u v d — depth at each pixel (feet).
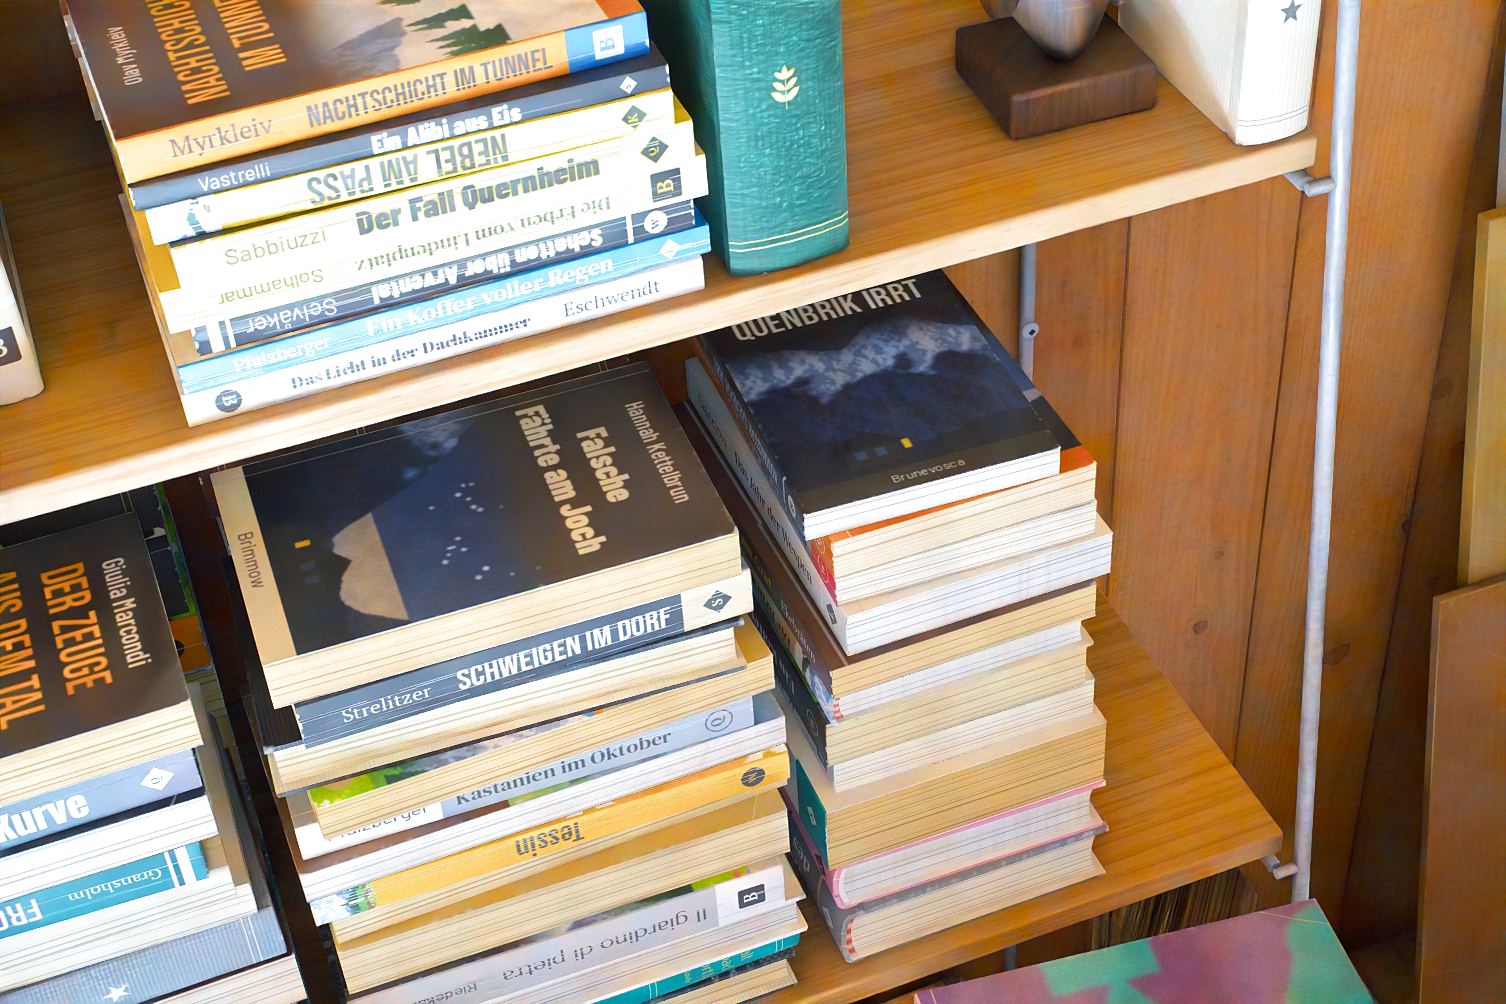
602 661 2.791
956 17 3.108
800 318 3.152
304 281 2.451
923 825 3.243
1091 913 3.445
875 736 3.113
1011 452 2.905
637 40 2.443
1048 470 2.927
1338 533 4.694
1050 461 2.918
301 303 2.474
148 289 2.645
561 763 2.884
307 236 2.410
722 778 2.984
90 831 2.618
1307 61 2.769
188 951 2.828
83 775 2.571
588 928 3.039
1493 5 3.962
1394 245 4.236
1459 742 4.562
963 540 2.947
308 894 2.844
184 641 3.185
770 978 3.331
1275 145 2.818
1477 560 4.376
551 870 3.004
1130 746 3.658
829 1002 3.340
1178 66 2.908
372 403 2.553
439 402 2.586
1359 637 4.938
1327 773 5.209
